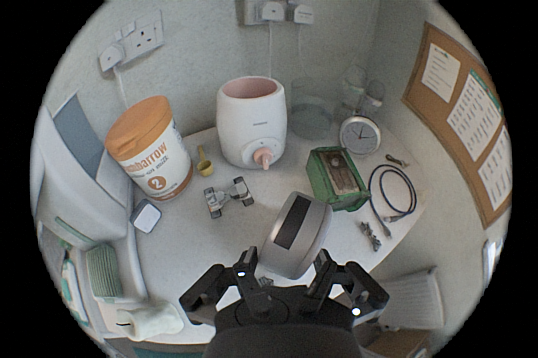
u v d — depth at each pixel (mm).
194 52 236
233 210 271
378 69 381
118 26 74
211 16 181
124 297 126
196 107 348
